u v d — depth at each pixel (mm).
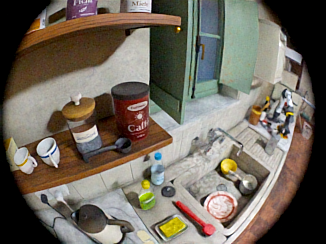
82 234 411
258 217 1054
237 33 712
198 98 960
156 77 600
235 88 895
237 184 849
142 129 370
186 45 387
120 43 388
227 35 777
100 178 579
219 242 401
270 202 1175
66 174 267
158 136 401
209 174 955
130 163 640
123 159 333
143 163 691
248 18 592
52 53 281
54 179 247
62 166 285
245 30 656
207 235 448
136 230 486
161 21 224
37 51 245
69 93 367
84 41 323
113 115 486
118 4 313
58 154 283
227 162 997
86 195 577
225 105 897
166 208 595
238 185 840
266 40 649
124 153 343
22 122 291
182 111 506
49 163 258
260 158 839
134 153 346
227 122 1038
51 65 295
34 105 305
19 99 261
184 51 403
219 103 918
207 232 435
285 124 851
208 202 729
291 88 1431
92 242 388
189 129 772
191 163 841
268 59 699
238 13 626
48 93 324
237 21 665
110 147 325
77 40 309
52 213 451
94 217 343
